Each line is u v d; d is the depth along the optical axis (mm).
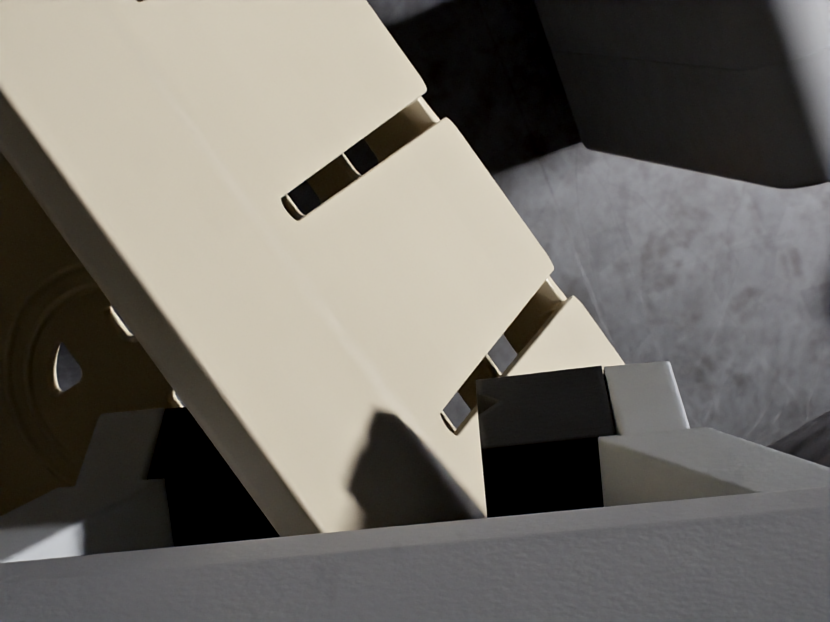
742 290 583
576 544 131
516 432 172
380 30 237
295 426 171
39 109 165
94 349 255
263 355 173
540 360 222
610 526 132
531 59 560
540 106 562
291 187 198
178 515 172
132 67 184
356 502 172
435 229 219
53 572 135
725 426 586
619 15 500
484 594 126
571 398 178
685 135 492
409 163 223
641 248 574
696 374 582
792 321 587
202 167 184
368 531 137
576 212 568
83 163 166
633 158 528
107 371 255
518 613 124
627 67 507
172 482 171
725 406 585
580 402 177
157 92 186
